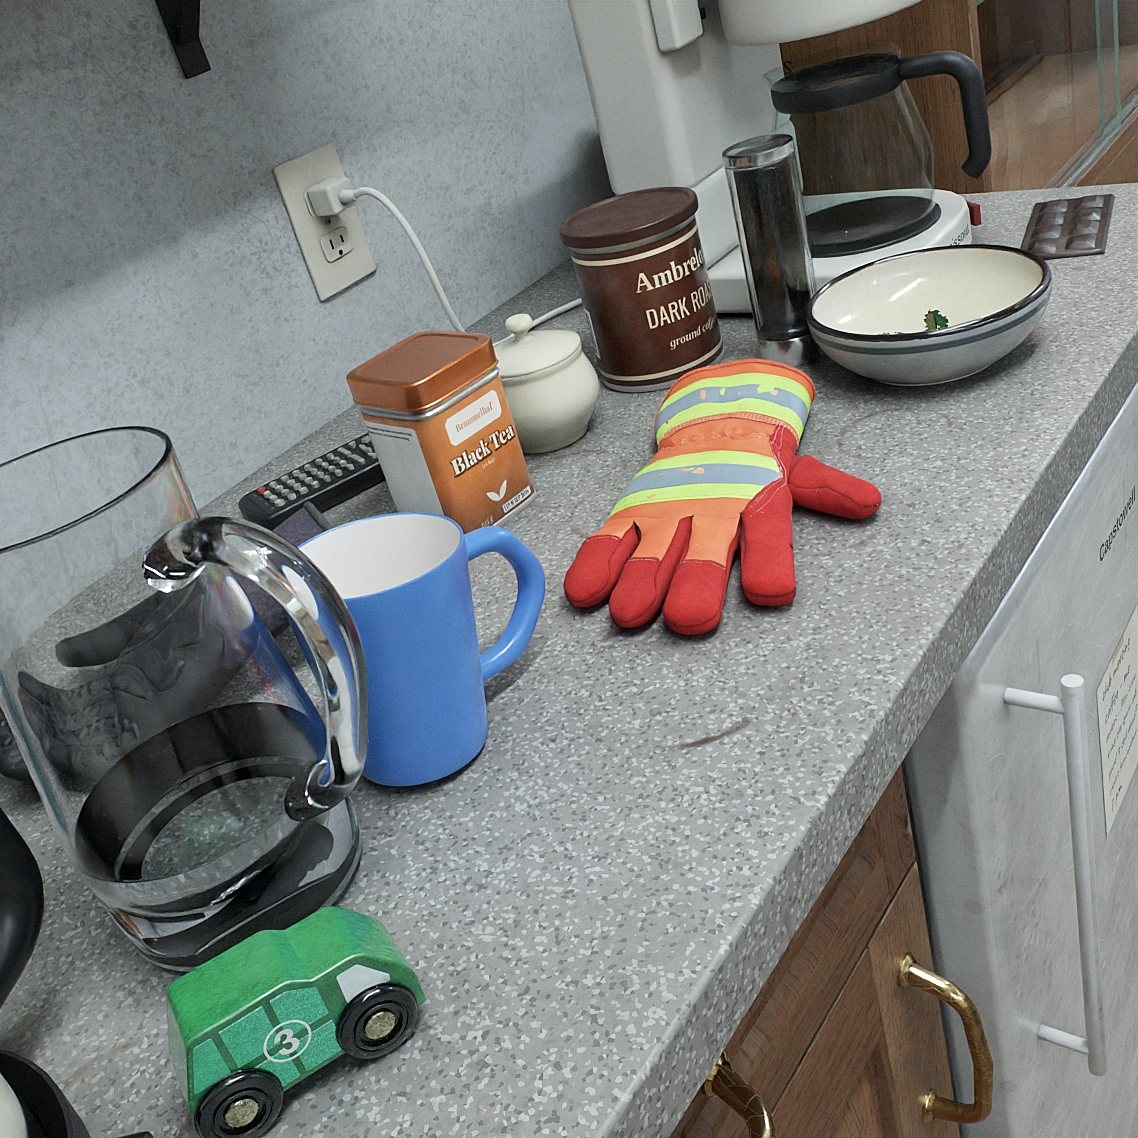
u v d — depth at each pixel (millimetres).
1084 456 752
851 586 644
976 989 808
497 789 578
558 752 590
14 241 831
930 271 895
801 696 578
